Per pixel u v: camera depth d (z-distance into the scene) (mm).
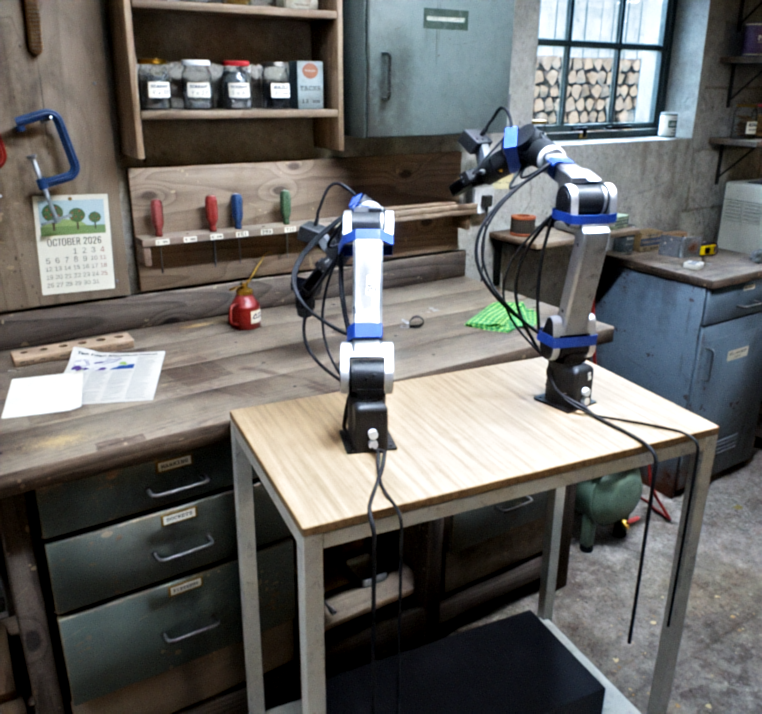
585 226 1332
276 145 2073
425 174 2349
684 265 2692
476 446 1313
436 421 1406
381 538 2271
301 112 1927
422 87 2006
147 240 1866
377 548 2239
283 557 1670
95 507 1389
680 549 1423
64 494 1349
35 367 1709
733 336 2731
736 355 2780
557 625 2187
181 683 1641
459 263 2530
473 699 1605
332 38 1946
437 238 2449
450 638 1780
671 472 2835
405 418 1417
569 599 2297
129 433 1401
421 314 2134
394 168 2279
